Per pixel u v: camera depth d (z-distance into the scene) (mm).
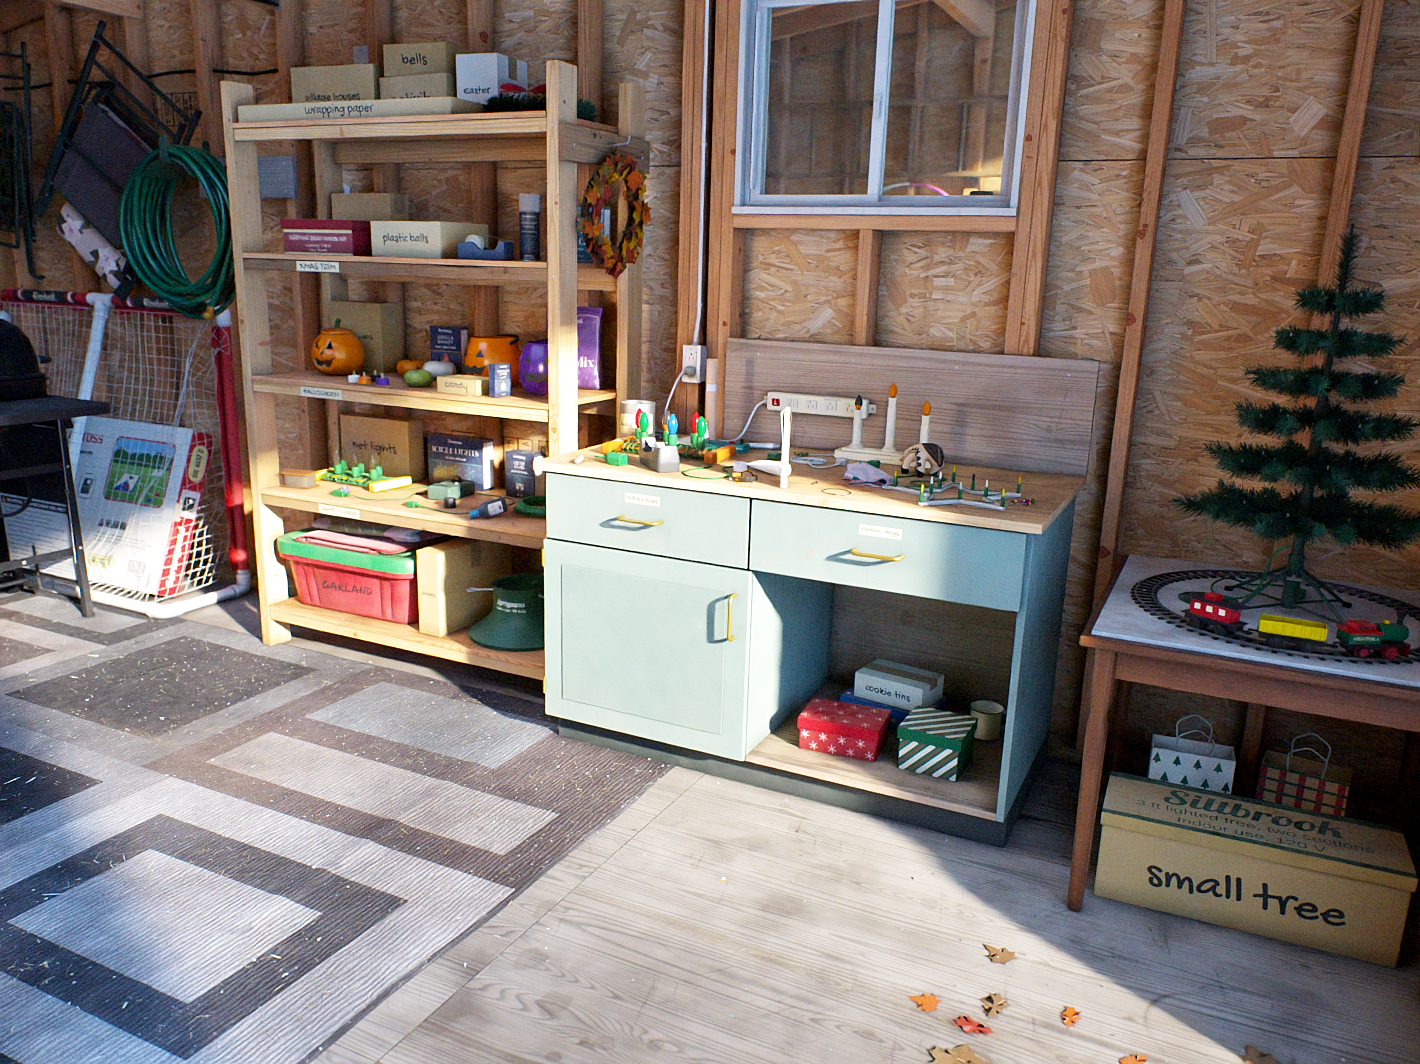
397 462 3772
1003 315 2949
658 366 3448
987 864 2494
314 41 3778
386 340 3685
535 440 3718
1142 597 2390
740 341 3187
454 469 3685
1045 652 2746
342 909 2243
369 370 3711
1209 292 2717
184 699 3265
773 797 2779
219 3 3930
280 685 3391
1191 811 2342
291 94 3780
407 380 3307
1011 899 2358
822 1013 1979
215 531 4534
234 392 4091
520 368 3198
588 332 3348
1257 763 2902
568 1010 1967
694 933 2205
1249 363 2711
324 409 4111
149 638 3765
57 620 3920
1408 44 2438
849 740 2758
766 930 2222
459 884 2345
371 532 3558
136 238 3836
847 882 2404
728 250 3166
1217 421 2771
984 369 2893
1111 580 2552
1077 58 2738
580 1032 1912
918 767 2691
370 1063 1824
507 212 3576
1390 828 2295
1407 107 2462
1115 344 2839
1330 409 2299
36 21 4360
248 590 4282
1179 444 2821
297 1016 1925
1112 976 2109
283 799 2687
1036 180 2757
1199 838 2259
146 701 3242
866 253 2989
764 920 2256
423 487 3691
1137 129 2712
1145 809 2345
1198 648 2079
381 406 3991
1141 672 2156
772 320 3246
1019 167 2769
